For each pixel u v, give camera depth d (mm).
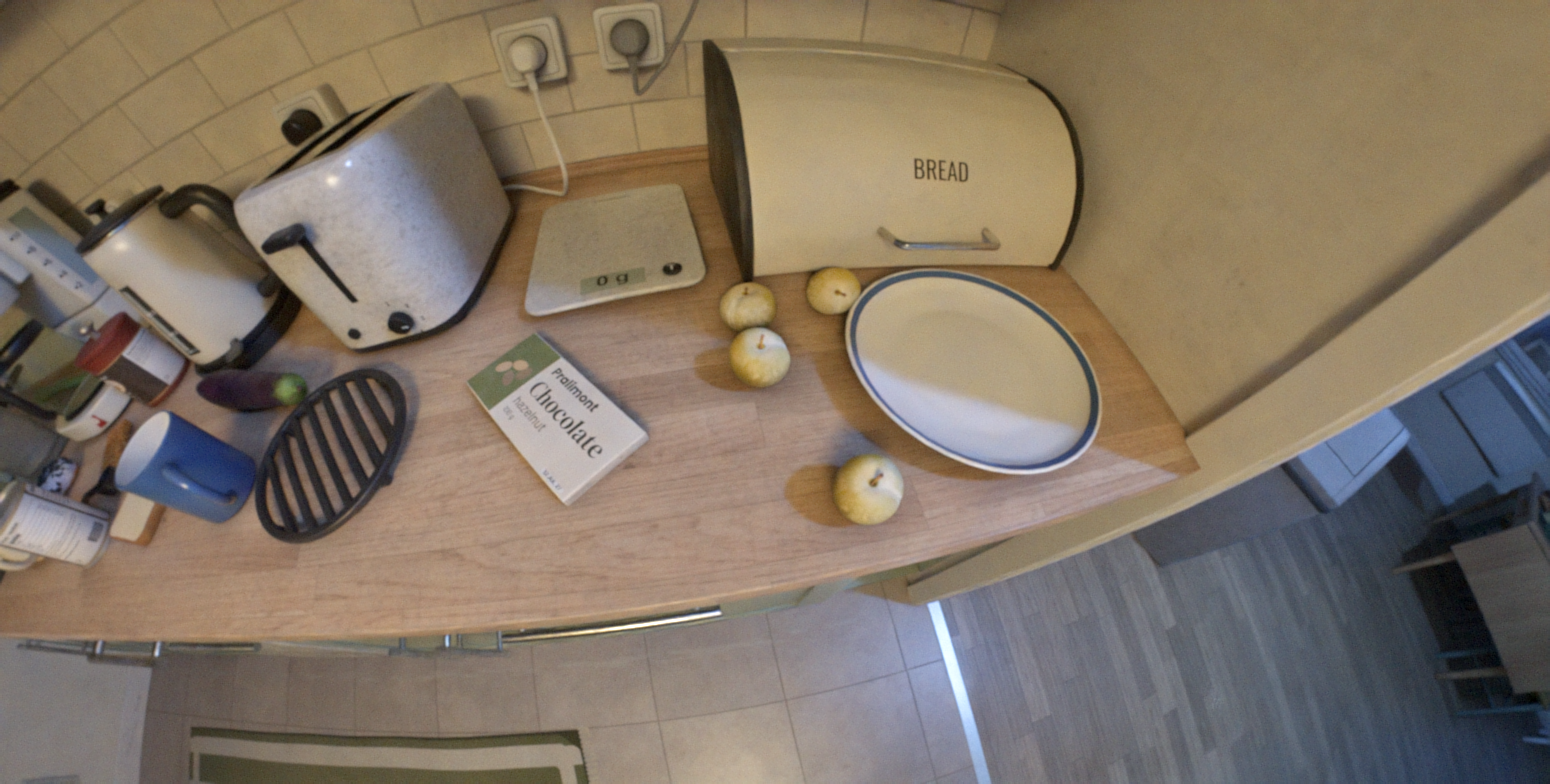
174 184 240
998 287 365
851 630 1068
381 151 203
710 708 955
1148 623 1069
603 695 950
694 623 877
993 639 1058
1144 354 358
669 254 369
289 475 241
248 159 276
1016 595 1120
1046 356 343
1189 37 186
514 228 427
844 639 1056
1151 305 335
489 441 286
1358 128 112
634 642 1024
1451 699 743
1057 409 314
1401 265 119
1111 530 429
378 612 217
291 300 349
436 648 393
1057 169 337
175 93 168
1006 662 1025
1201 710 914
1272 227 197
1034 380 331
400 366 319
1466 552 739
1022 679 1000
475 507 260
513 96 367
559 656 988
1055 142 327
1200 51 184
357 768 742
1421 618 980
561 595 237
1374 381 148
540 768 834
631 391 312
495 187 378
